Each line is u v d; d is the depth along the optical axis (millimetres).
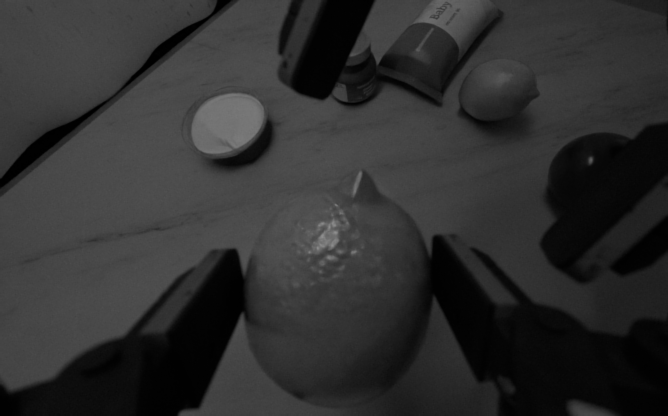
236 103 343
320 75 87
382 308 70
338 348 69
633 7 403
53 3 316
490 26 406
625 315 253
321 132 352
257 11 451
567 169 251
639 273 266
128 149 360
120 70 398
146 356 52
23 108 348
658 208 55
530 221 292
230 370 255
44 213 331
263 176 332
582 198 75
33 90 340
